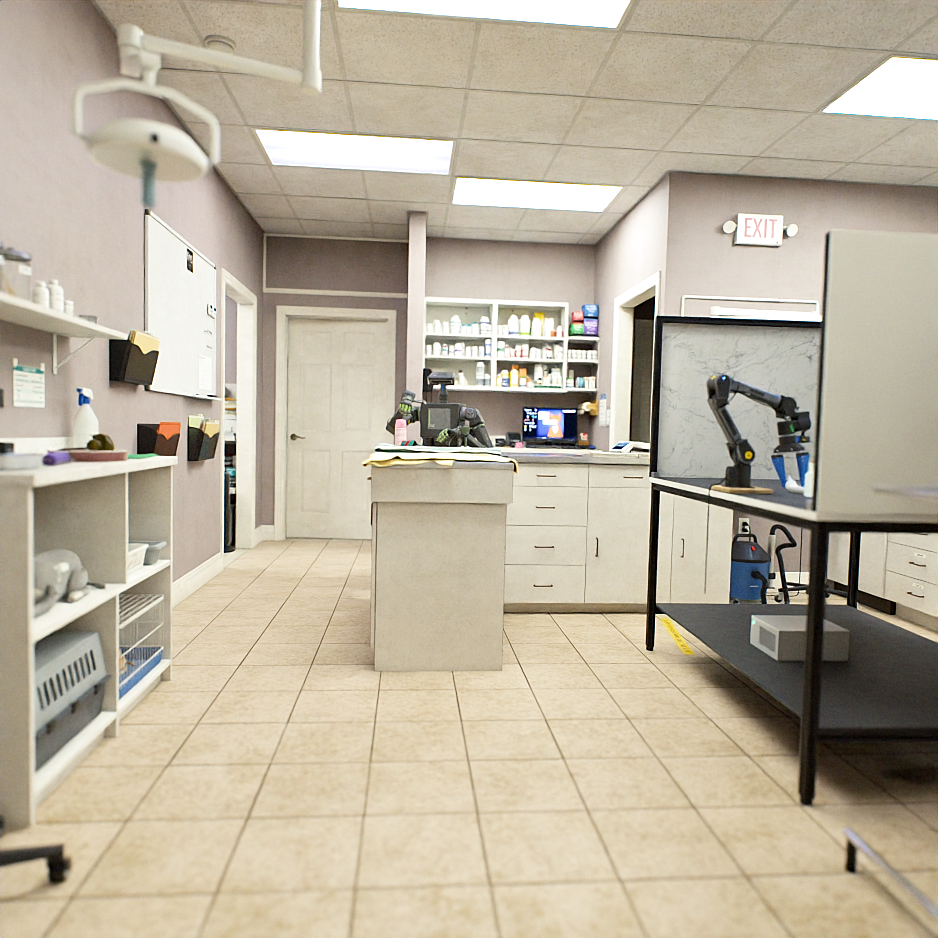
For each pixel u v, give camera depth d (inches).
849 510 78.19
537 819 76.21
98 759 87.25
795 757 92.54
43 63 100.28
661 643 141.59
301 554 229.75
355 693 110.97
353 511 262.53
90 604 84.94
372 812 76.80
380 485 118.85
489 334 241.87
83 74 112.37
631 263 212.27
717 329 135.75
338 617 154.95
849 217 186.85
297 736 95.10
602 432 240.51
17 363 95.19
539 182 191.77
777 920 61.20
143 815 75.08
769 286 185.97
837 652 104.26
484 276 251.97
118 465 90.38
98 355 119.77
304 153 176.23
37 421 100.60
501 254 252.07
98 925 58.56
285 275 251.28
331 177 192.62
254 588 180.41
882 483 78.28
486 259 251.70
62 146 106.15
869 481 78.17
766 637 107.01
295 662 124.81
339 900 62.39
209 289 182.71
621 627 152.56
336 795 80.14
